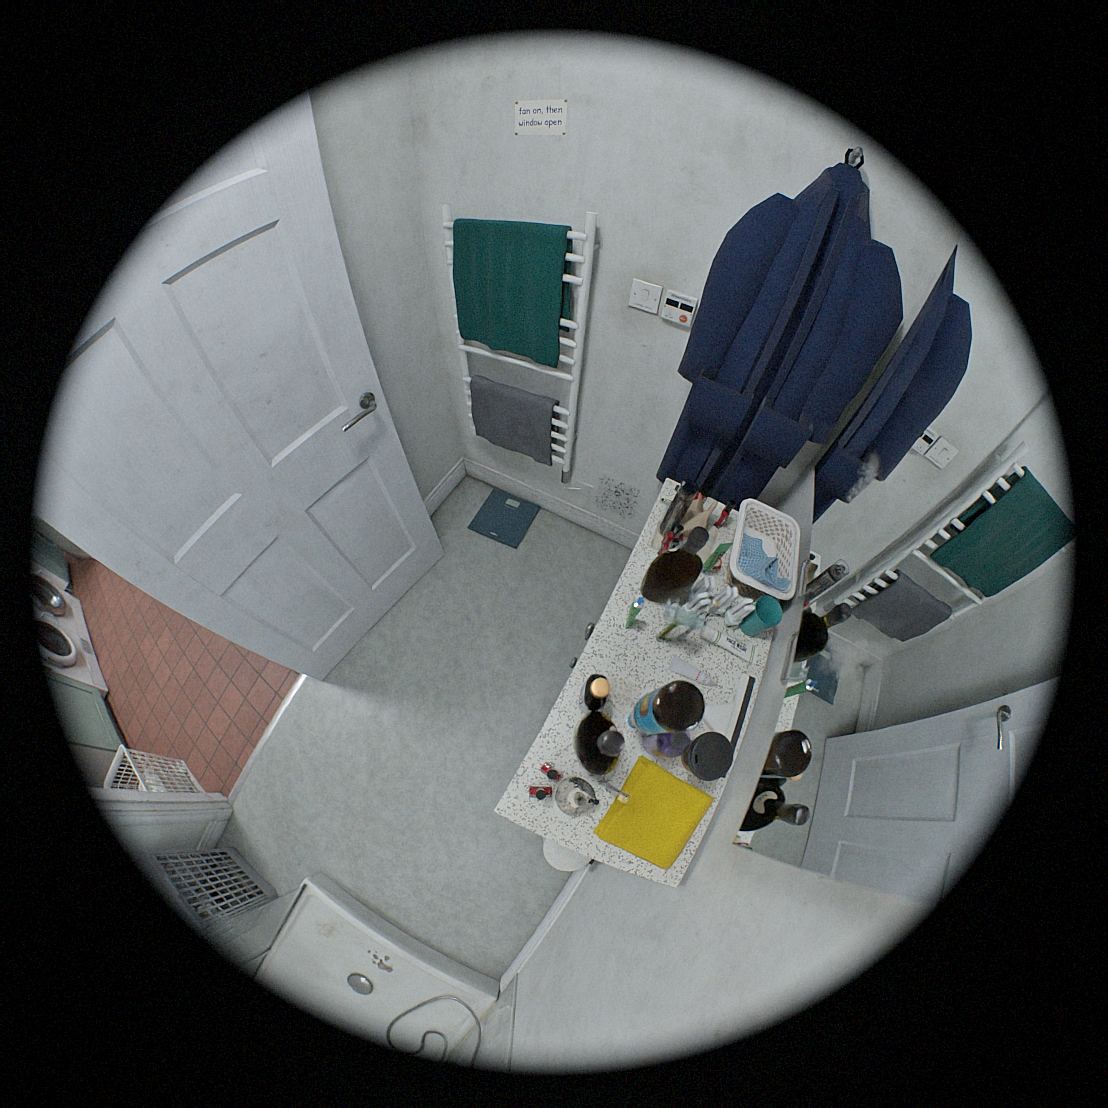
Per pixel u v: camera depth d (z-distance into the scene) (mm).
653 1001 292
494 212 792
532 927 975
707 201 559
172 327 364
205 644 1435
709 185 523
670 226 656
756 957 234
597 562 1799
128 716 1122
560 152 579
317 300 602
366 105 421
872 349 535
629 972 404
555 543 1842
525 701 1463
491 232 776
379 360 1104
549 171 636
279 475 796
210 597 752
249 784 1134
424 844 1133
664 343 946
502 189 719
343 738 1319
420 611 1634
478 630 1606
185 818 761
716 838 529
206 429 551
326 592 1203
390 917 938
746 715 667
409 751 1325
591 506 1757
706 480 1199
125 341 295
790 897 273
